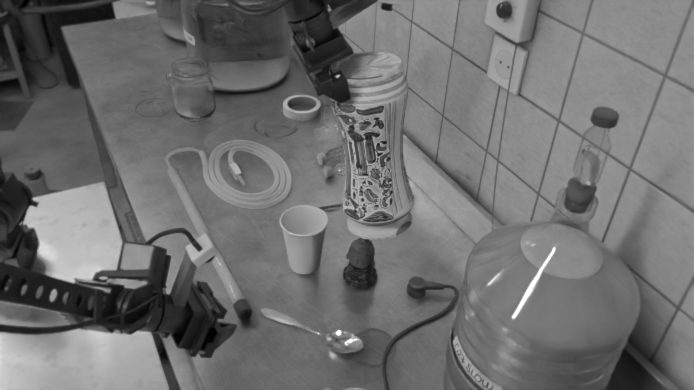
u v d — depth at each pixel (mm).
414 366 1037
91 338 1037
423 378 1018
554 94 1012
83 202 1319
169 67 1867
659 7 805
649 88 850
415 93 1392
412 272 1212
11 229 1050
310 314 1119
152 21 2136
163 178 1426
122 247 854
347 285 1179
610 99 914
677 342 920
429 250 1264
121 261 848
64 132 3144
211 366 1023
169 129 1593
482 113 1194
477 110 1206
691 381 916
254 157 1506
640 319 973
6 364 991
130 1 2429
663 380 935
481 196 1269
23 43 3717
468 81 1207
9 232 1054
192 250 870
